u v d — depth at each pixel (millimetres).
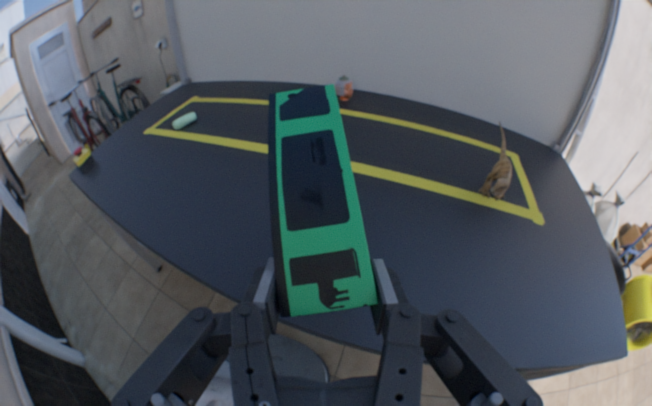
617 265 780
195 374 63
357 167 473
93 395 362
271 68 793
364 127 585
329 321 271
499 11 417
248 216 379
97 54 1467
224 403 328
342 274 103
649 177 751
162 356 51
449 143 560
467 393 57
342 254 106
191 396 52
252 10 621
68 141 1738
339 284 102
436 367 77
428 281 311
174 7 618
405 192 430
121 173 452
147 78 1668
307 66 755
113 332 701
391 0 512
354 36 632
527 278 305
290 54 733
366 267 104
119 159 496
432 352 80
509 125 662
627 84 545
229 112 647
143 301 868
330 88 144
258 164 472
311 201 116
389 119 624
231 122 601
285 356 578
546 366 199
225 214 379
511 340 239
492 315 269
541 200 435
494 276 312
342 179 120
